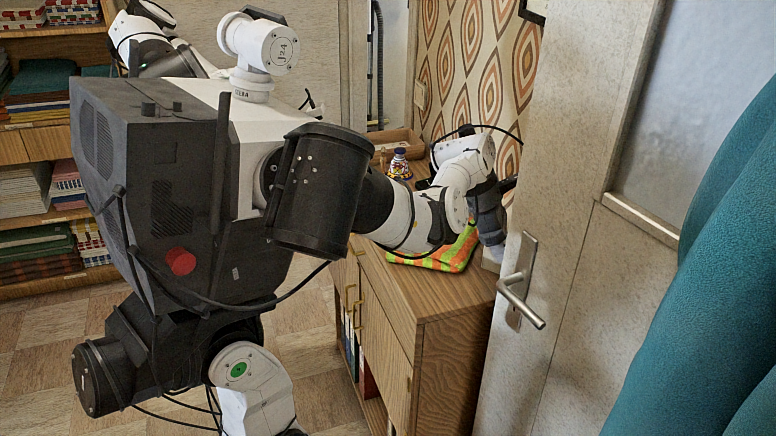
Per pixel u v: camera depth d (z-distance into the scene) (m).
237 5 2.274
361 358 1.842
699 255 0.508
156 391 0.827
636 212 0.723
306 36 2.449
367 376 1.859
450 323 1.143
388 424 1.673
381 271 1.296
